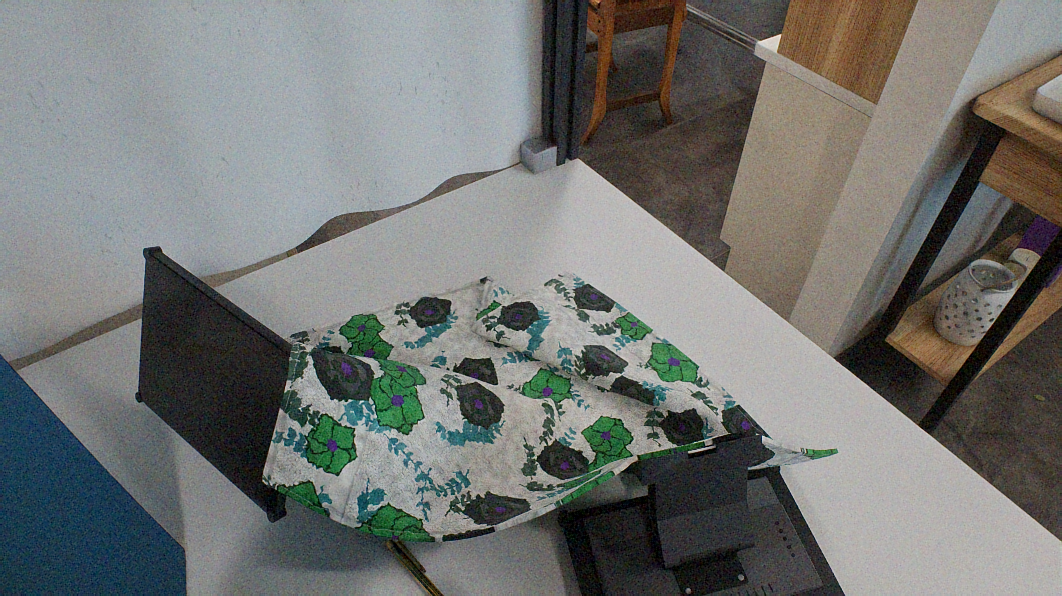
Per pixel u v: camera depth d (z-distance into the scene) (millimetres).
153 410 642
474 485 568
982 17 993
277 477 514
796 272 1680
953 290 1432
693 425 663
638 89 2652
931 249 1314
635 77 2720
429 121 882
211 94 683
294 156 805
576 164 993
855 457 651
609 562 562
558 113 926
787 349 747
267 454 552
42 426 401
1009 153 1120
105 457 650
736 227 1800
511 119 937
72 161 660
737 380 717
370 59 770
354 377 531
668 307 792
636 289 813
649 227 893
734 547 548
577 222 900
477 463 583
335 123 813
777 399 700
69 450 427
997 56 1085
